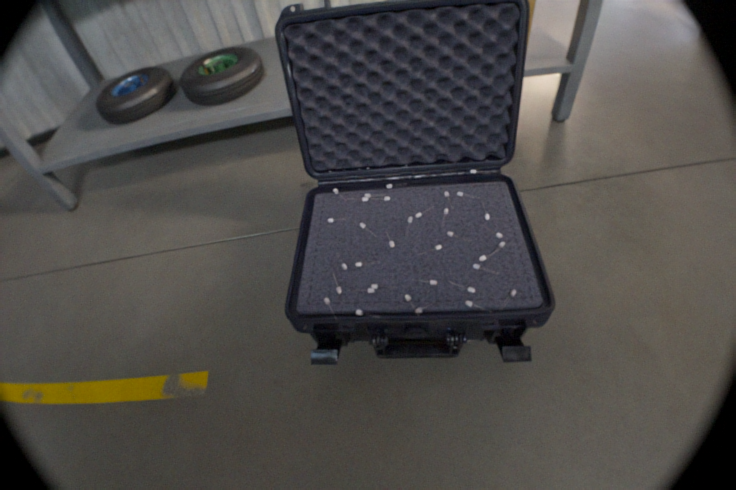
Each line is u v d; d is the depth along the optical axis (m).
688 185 0.835
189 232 0.966
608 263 0.734
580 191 0.872
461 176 0.756
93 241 1.002
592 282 0.712
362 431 0.599
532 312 0.544
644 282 0.692
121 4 1.136
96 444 0.626
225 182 1.083
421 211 0.715
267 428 0.621
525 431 0.561
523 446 0.547
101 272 0.918
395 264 0.643
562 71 0.915
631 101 1.089
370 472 0.556
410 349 0.629
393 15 0.598
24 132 1.440
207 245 0.926
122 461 0.602
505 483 0.517
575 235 0.791
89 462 0.603
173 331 0.773
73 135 1.047
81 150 0.971
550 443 0.542
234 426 0.629
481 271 0.610
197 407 0.659
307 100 0.702
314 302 0.615
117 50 1.264
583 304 0.685
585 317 0.668
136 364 0.731
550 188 0.891
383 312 0.597
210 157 1.181
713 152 0.898
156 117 1.014
